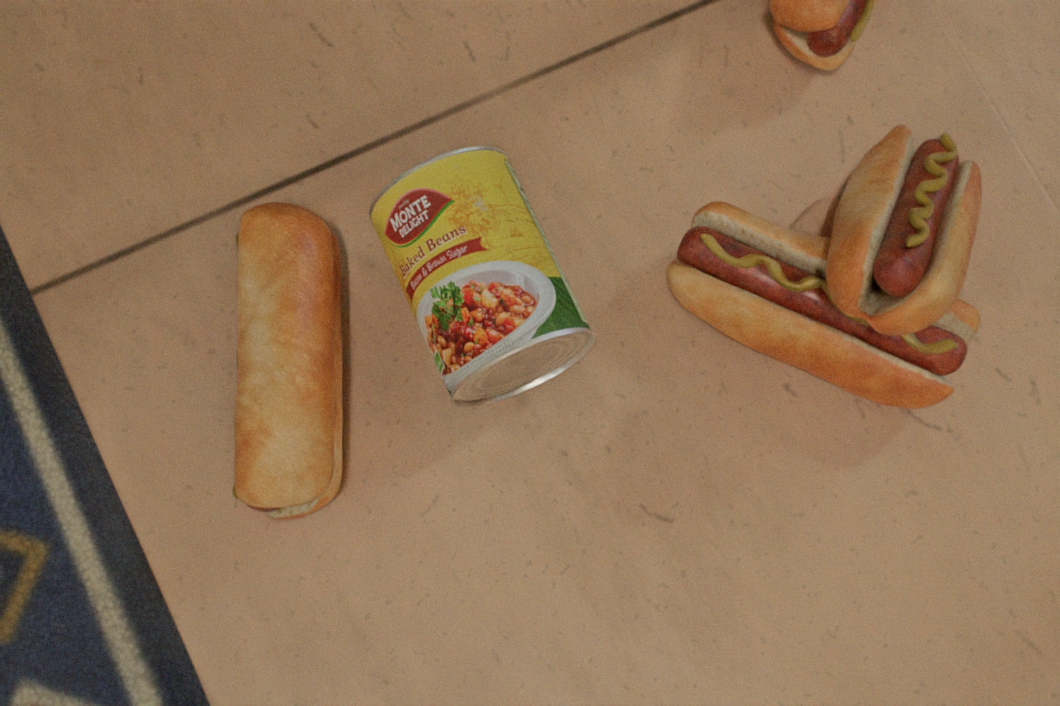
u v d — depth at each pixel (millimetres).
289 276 648
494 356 627
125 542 676
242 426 633
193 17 757
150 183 730
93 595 667
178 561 676
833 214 725
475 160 656
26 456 686
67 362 704
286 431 627
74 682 656
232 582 674
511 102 742
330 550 678
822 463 689
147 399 699
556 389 699
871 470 688
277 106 742
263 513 683
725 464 689
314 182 730
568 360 692
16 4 759
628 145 735
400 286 714
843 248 607
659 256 719
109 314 711
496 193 653
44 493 681
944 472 687
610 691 659
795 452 690
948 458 689
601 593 672
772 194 728
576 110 741
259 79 746
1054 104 741
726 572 674
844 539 679
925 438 692
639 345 706
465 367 635
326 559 677
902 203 648
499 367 648
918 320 605
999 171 731
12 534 675
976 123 738
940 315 608
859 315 620
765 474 687
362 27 755
